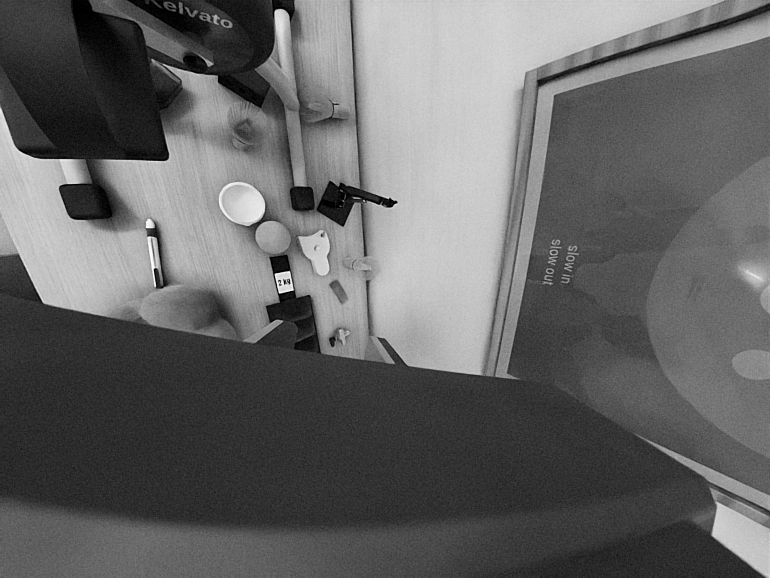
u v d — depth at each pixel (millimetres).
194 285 413
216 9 167
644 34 175
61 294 298
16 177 242
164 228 365
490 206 357
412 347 609
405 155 466
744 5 129
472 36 307
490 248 374
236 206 420
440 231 446
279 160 455
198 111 353
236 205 419
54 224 278
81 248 303
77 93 104
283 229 441
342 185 439
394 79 437
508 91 293
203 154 374
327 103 468
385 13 409
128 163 315
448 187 407
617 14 193
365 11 445
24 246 261
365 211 627
